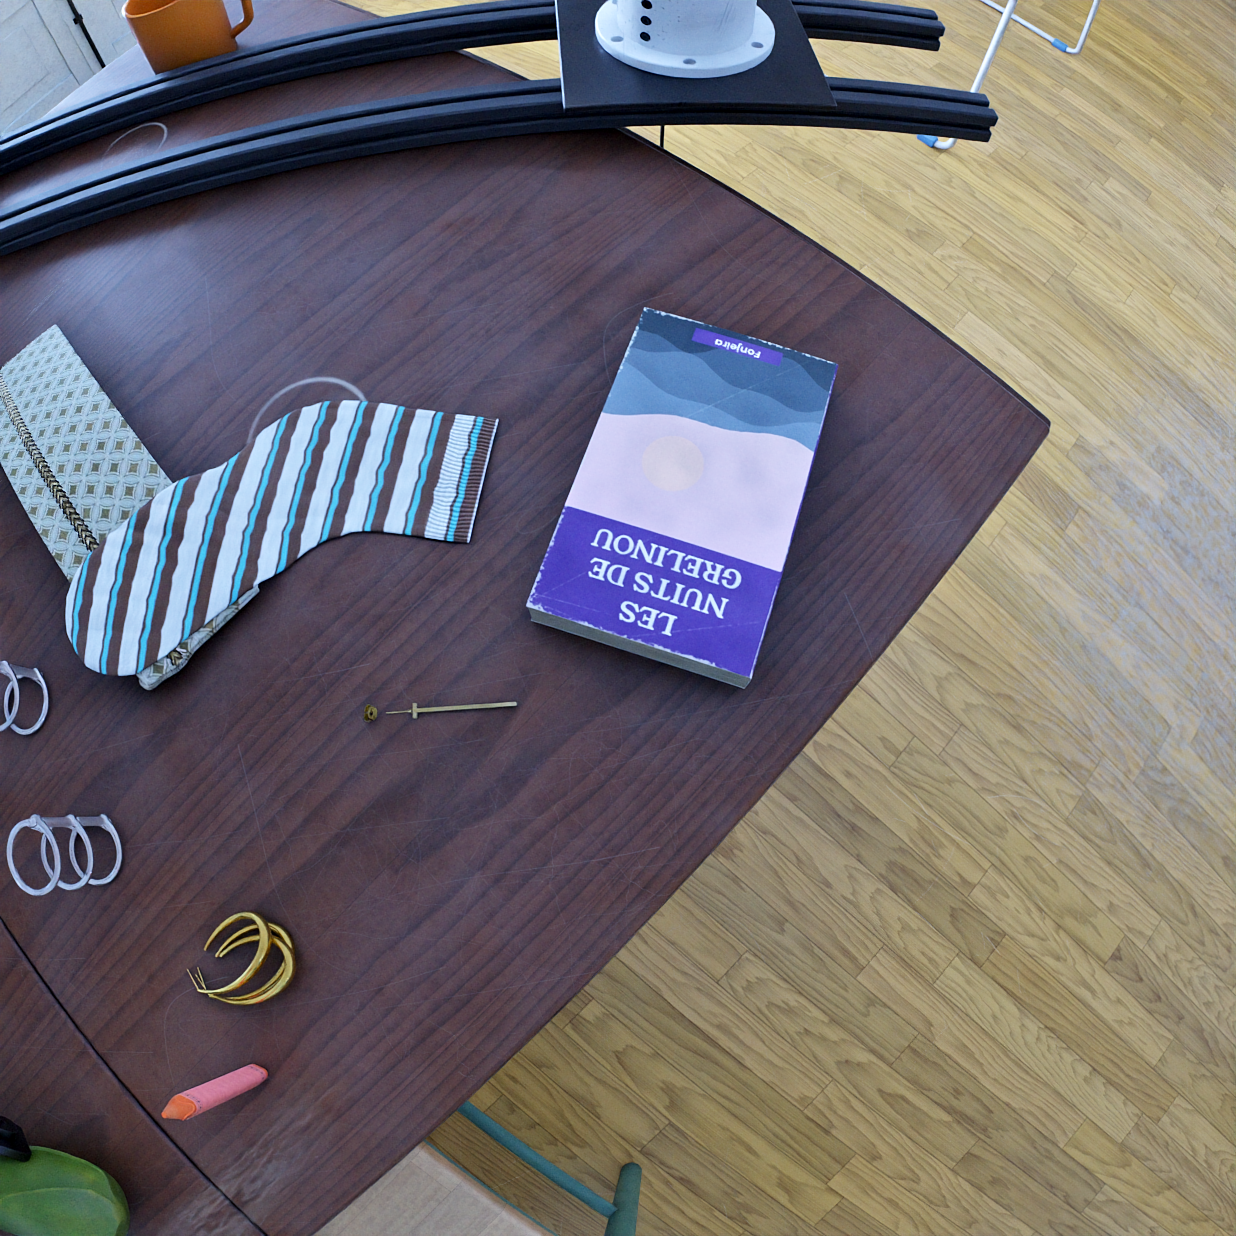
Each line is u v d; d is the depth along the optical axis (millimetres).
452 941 392
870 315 479
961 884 1095
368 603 437
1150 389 1300
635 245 495
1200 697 1151
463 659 428
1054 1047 1022
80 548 410
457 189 512
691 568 414
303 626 435
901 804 1128
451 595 437
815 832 1122
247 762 416
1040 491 1247
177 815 409
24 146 535
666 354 446
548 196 508
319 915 396
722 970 1076
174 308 496
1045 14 1640
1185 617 1187
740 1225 974
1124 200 1432
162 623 412
